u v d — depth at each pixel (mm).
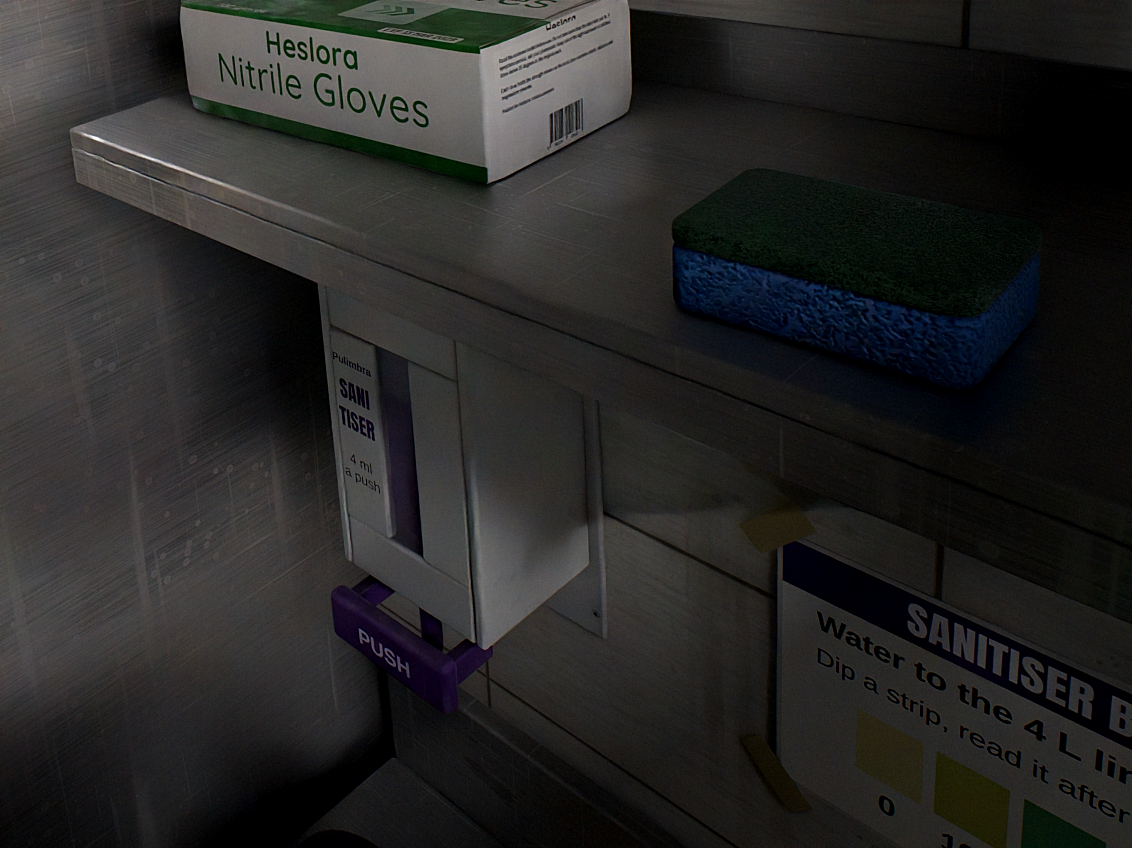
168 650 835
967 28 523
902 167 506
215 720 873
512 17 564
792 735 687
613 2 583
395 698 960
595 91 582
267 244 562
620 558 761
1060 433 328
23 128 706
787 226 397
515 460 706
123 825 831
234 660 877
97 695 800
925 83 538
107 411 773
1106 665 544
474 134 535
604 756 818
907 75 543
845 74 566
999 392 349
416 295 488
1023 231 375
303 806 948
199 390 820
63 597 772
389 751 1007
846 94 568
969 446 327
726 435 386
